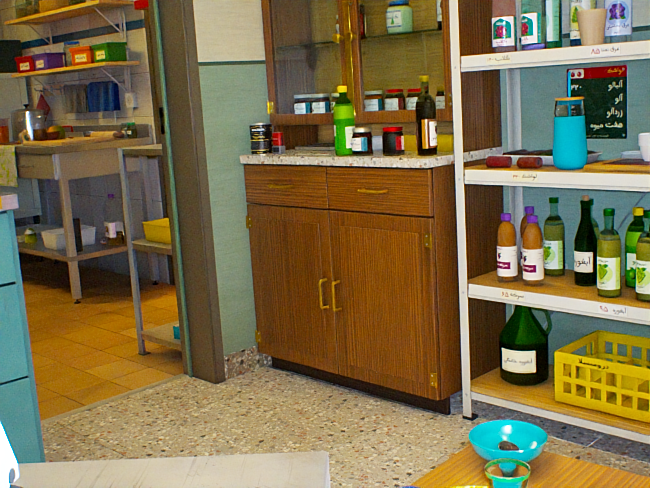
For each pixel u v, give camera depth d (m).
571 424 2.649
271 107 3.265
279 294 3.188
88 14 5.171
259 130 3.151
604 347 2.669
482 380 2.748
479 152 2.760
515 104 2.789
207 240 3.139
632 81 2.504
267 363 3.414
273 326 3.247
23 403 1.948
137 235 5.203
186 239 3.196
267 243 3.187
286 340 3.206
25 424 1.956
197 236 3.142
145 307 4.507
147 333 3.628
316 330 3.075
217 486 0.548
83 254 4.680
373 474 2.394
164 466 0.582
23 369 1.942
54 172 4.565
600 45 2.200
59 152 4.500
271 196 3.128
